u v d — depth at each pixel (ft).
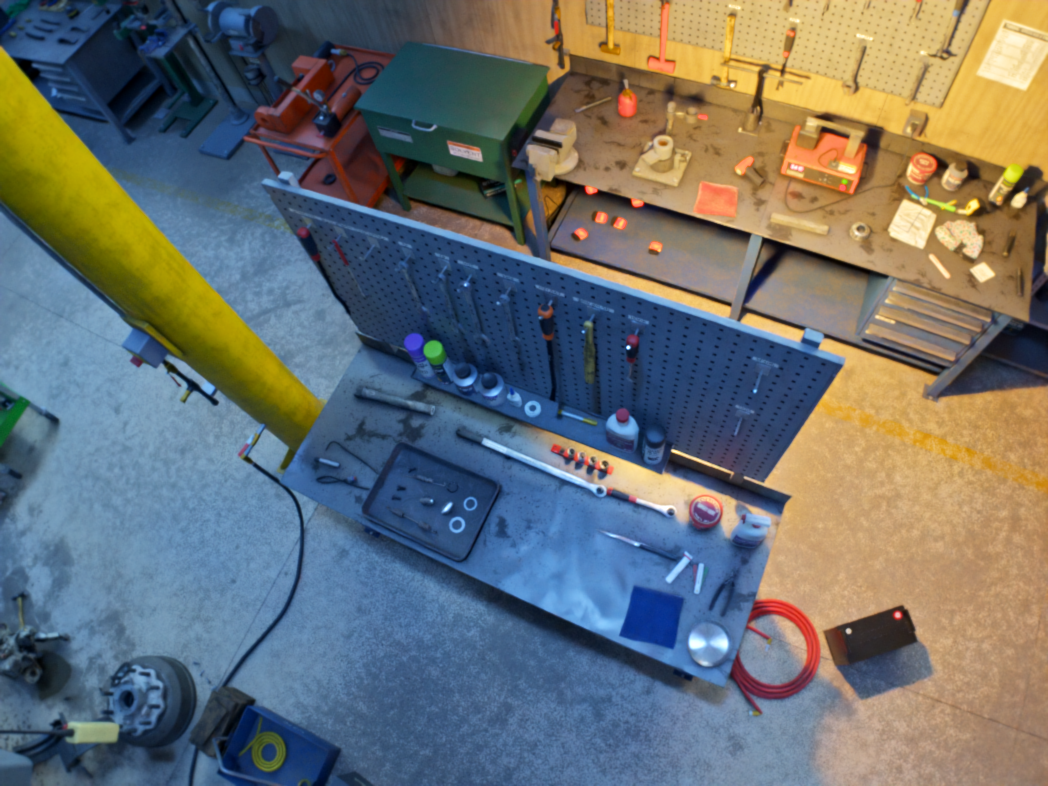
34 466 12.156
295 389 9.280
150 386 12.677
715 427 6.083
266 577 10.686
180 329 6.959
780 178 9.552
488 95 10.997
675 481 7.698
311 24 12.800
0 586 11.060
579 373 6.356
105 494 11.700
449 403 8.473
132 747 9.586
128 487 11.714
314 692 9.779
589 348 5.435
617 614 7.101
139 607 10.650
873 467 10.408
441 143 11.277
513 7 10.495
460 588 10.296
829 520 10.119
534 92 10.917
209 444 11.933
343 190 13.534
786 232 9.104
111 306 6.531
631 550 7.397
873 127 9.508
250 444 9.208
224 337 7.537
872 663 9.098
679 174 9.691
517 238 13.003
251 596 10.564
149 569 10.946
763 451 6.080
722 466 6.845
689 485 7.657
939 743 8.467
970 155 9.073
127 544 11.200
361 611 10.285
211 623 10.417
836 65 8.839
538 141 9.547
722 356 4.931
